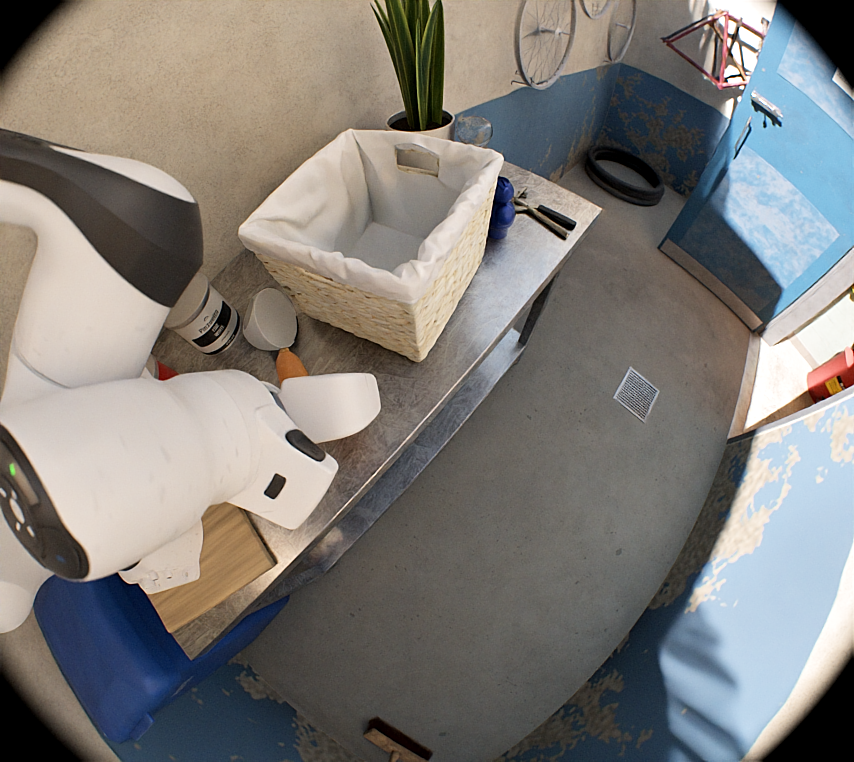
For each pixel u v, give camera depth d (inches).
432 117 21.18
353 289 12.80
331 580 42.56
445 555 43.20
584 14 28.59
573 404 50.41
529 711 30.47
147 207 3.70
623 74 53.88
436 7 11.42
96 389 3.58
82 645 9.77
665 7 26.95
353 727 30.99
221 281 22.79
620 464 45.62
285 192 14.25
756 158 27.39
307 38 14.22
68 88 5.07
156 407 4.39
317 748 25.77
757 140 24.78
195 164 15.91
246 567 13.96
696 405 47.51
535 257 20.86
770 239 35.02
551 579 40.00
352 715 32.16
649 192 64.39
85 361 3.91
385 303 12.88
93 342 3.91
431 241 11.32
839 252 21.01
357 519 39.07
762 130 22.52
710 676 14.47
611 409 49.35
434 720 31.35
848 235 17.35
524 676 33.65
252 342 17.36
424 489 47.41
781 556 17.32
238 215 21.71
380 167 16.73
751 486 30.55
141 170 3.66
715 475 41.88
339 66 17.97
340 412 9.57
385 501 39.78
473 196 12.32
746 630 15.07
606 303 57.44
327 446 16.95
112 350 4.37
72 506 2.24
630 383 50.61
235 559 14.14
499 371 45.45
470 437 49.95
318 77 17.65
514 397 51.84
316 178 15.46
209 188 18.09
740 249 42.94
